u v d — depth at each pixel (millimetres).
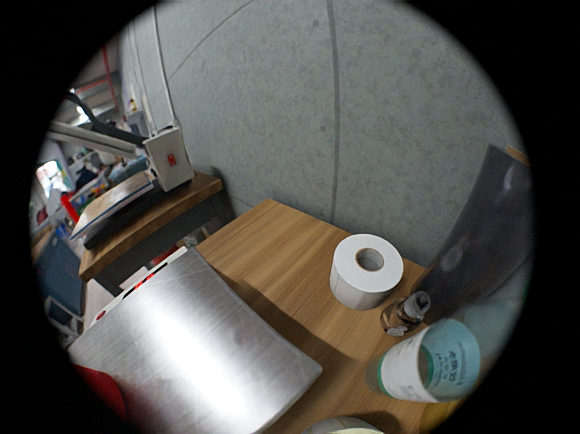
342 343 188
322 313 228
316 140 305
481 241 90
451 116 127
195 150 738
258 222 408
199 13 224
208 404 78
